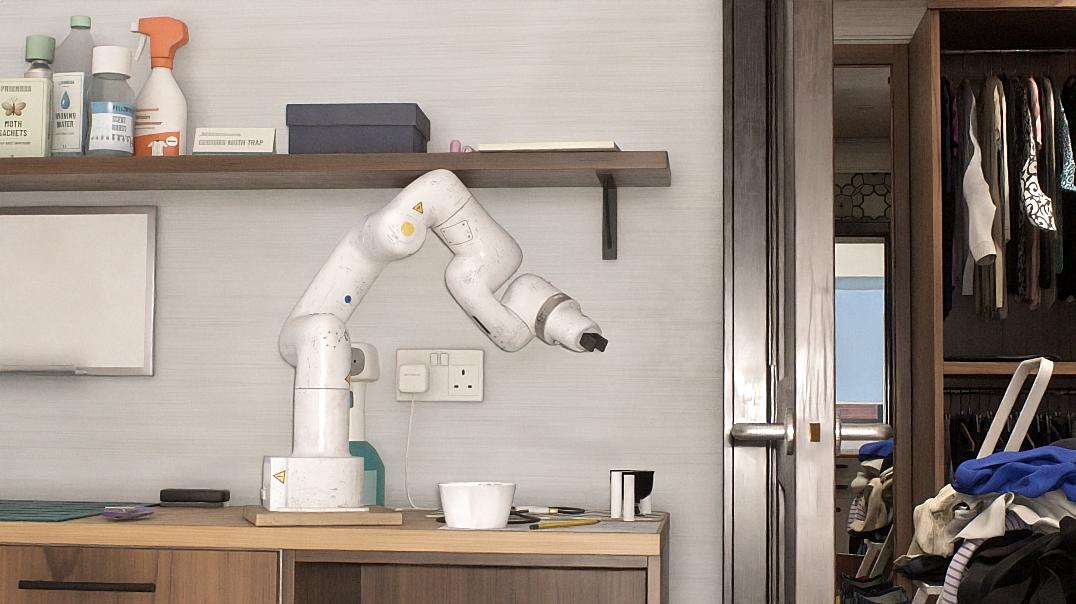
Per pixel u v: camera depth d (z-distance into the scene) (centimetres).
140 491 273.4
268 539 221.7
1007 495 437.4
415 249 240.3
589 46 270.7
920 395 571.5
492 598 262.8
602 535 217.0
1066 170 532.8
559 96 270.6
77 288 275.8
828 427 173.2
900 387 596.9
